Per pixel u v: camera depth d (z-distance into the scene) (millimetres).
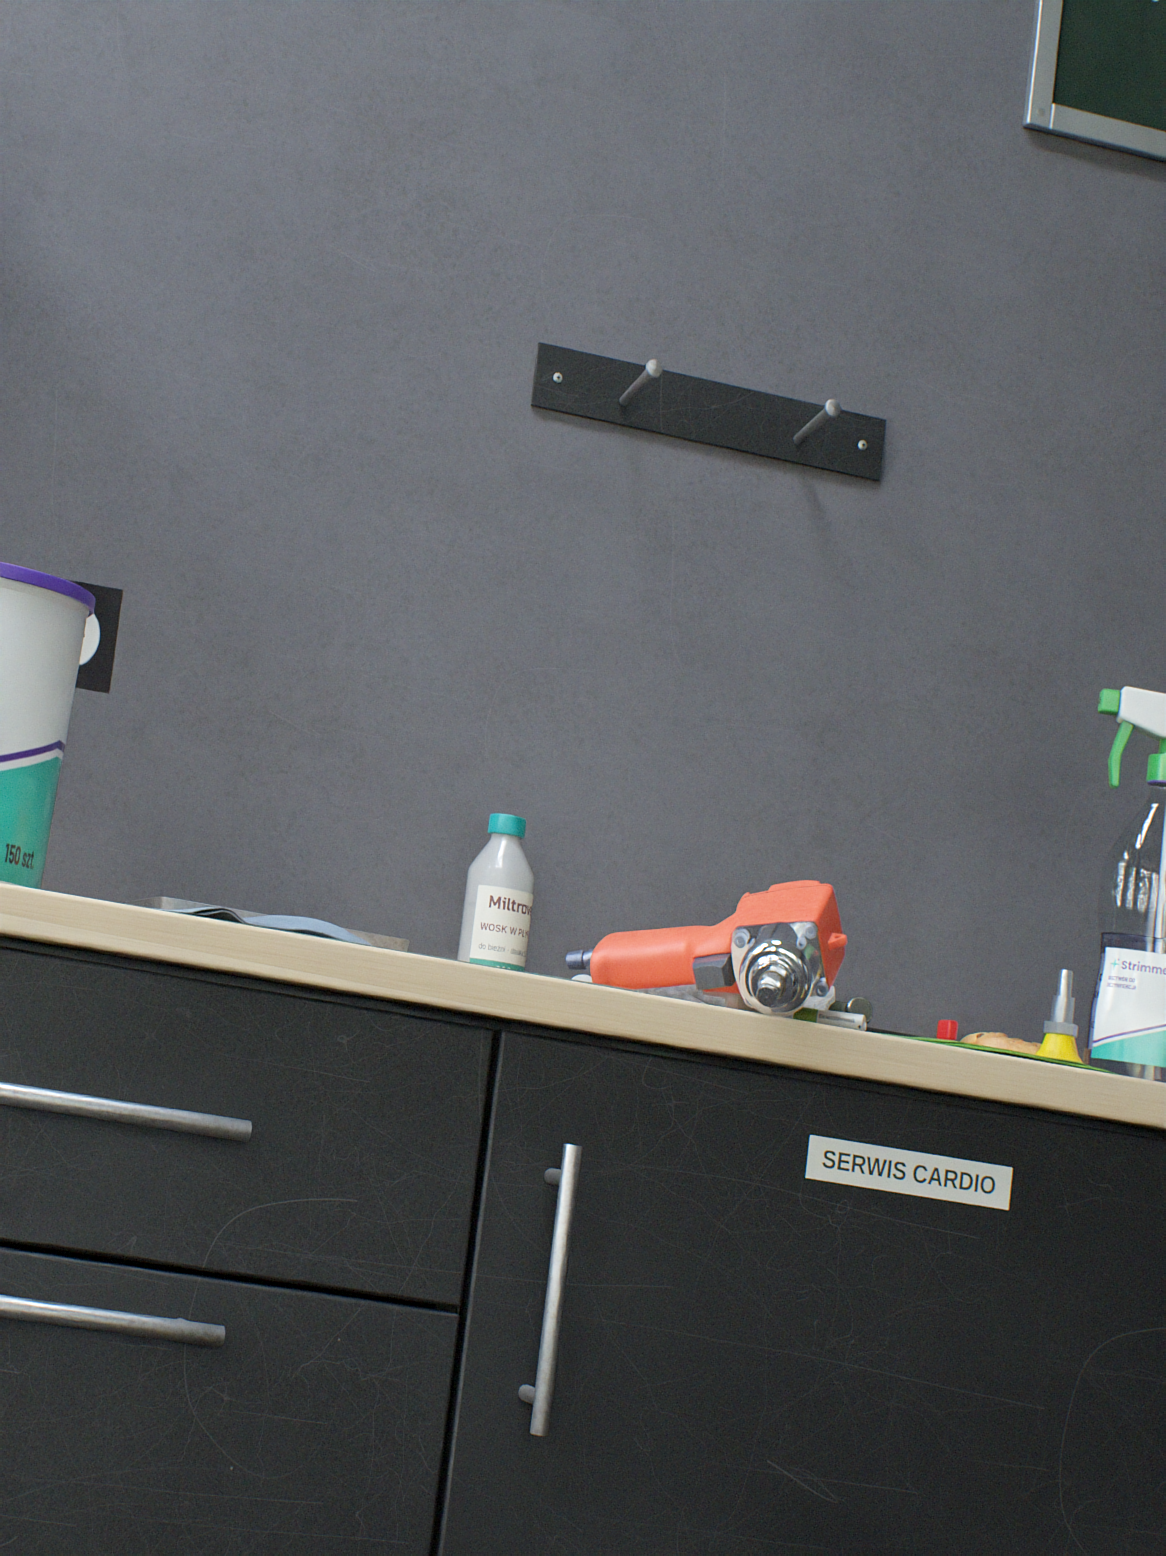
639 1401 1926
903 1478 1967
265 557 2404
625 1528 1917
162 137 2408
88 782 2355
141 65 2408
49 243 2379
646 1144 1940
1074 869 2560
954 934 2528
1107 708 2223
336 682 2411
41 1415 1831
